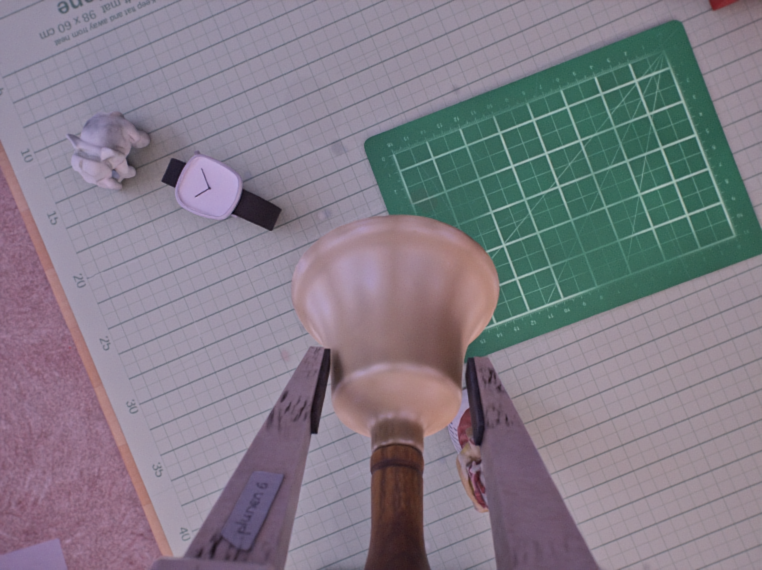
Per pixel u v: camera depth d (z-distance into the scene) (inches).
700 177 15.47
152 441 16.01
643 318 15.60
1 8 16.17
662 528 15.57
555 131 15.59
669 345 15.58
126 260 16.05
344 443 15.84
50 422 46.26
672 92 15.50
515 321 15.61
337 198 15.87
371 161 15.74
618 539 15.61
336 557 15.84
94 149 14.25
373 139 15.74
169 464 15.99
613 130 15.54
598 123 15.55
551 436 15.67
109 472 46.10
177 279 16.00
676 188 15.49
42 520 46.26
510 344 15.61
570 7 15.68
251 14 15.95
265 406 15.91
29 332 46.33
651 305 15.60
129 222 16.05
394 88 15.83
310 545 15.87
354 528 15.83
